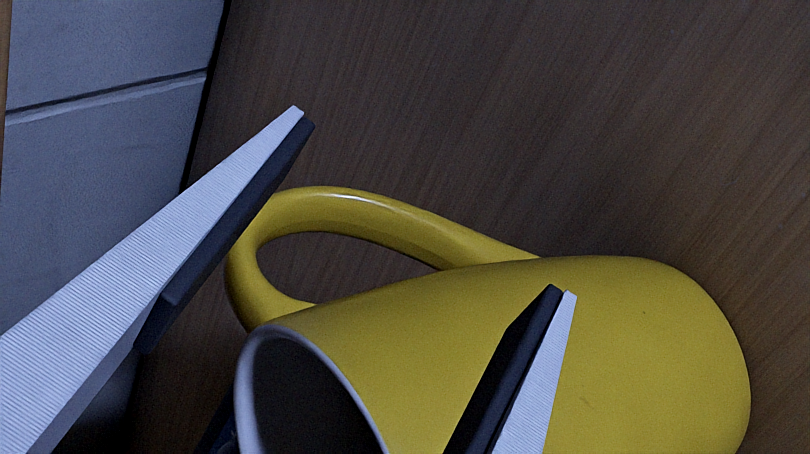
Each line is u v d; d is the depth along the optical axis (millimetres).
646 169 337
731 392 316
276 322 293
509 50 373
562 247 377
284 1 481
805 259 299
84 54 513
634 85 332
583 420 283
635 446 290
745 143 305
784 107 292
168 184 620
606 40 337
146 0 505
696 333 313
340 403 342
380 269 473
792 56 287
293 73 490
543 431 138
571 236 372
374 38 434
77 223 608
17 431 112
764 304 314
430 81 412
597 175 354
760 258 311
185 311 660
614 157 346
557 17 351
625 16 328
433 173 425
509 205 394
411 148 433
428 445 264
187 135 594
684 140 322
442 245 349
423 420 266
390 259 465
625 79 335
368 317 286
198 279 135
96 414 788
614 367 292
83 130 552
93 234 623
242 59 524
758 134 301
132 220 630
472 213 412
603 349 294
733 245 318
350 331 281
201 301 637
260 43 507
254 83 521
